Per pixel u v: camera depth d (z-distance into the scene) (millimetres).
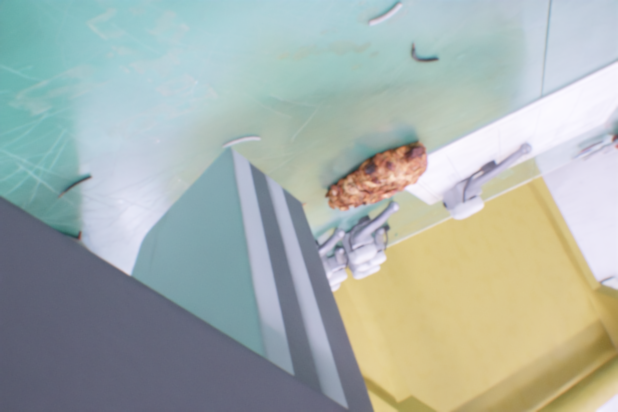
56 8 146
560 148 807
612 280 2789
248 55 208
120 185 272
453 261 1475
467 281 1472
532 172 944
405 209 739
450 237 1500
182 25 175
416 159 420
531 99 455
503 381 1410
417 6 227
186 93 215
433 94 340
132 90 198
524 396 1423
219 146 278
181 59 192
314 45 222
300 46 218
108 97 195
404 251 1413
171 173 285
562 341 1552
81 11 151
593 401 1345
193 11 170
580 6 303
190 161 280
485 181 662
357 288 1286
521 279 1565
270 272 63
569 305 1615
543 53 354
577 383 1386
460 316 1421
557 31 326
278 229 75
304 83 250
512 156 630
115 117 210
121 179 266
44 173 228
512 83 389
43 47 158
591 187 2851
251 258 62
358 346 1287
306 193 439
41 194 246
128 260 407
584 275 1662
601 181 2840
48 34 154
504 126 499
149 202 311
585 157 949
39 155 213
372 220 661
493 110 438
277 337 53
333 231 647
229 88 226
